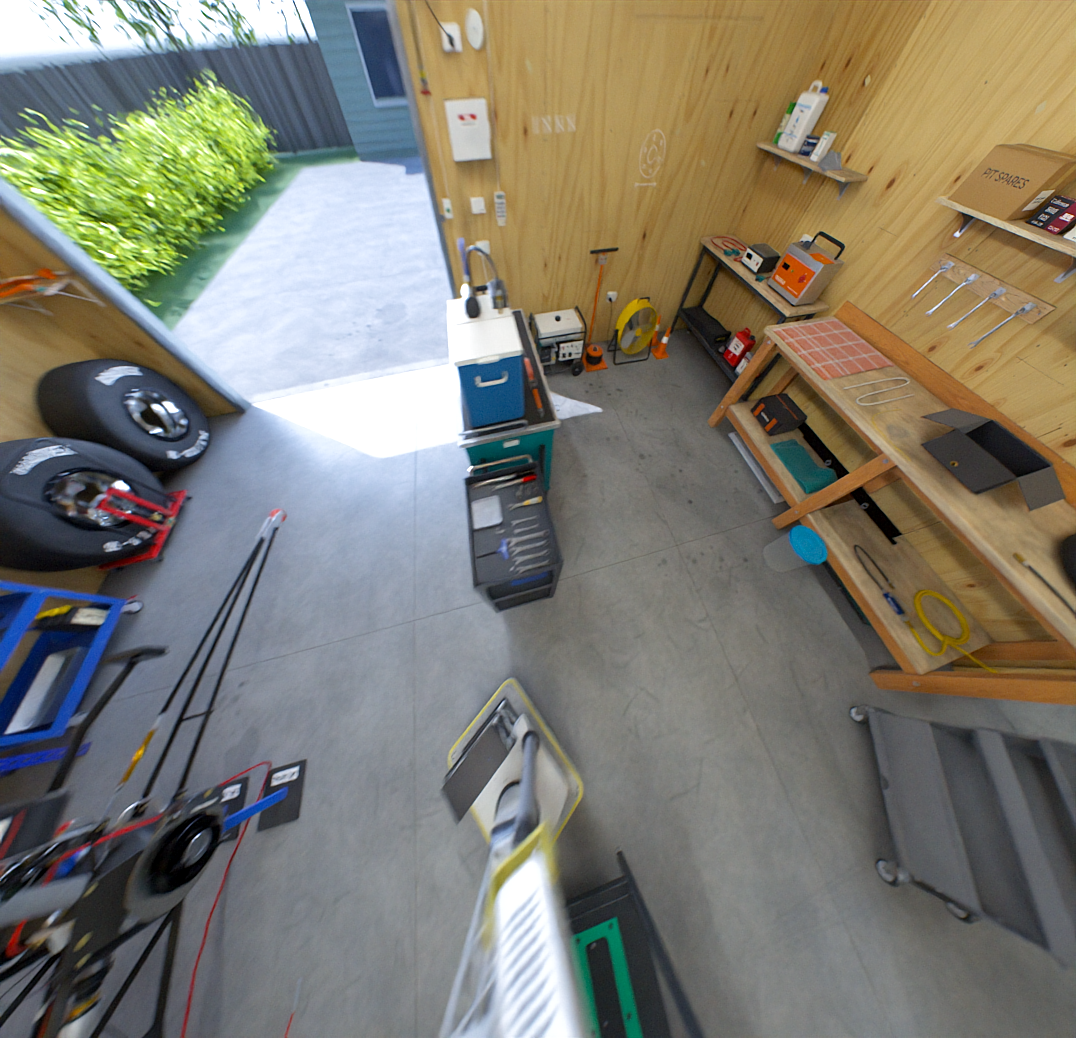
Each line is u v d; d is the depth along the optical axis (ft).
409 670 5.615
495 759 3.149
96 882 2.552
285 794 4.666
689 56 5.604
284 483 7.819
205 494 7.658
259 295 13.116
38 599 4.714
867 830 4.417
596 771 4.852
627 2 4.917
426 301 12.528
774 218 7.461
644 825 4.509
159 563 6.686
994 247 4.296
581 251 8.124
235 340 11.306
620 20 5.057
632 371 10.049
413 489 7.691
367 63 21.113
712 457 8.173
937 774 3.846
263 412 9.216
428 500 7.521
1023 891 3.312
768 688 5.410
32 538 4.854
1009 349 4.324
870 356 5.686
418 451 8.331
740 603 6.195
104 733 5.055
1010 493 4.096
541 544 4.071
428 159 5.882
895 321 5.554
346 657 5.720
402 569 6.620
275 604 6.225
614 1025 3.166
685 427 8.743
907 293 5.320
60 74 14.359
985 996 3.597
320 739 5.060
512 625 6.028
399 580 6.494
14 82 12.656
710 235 8.623
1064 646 3.368
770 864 4.262
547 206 7.072
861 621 5.953
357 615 6.120
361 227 17.076
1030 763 3.537
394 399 9.428
